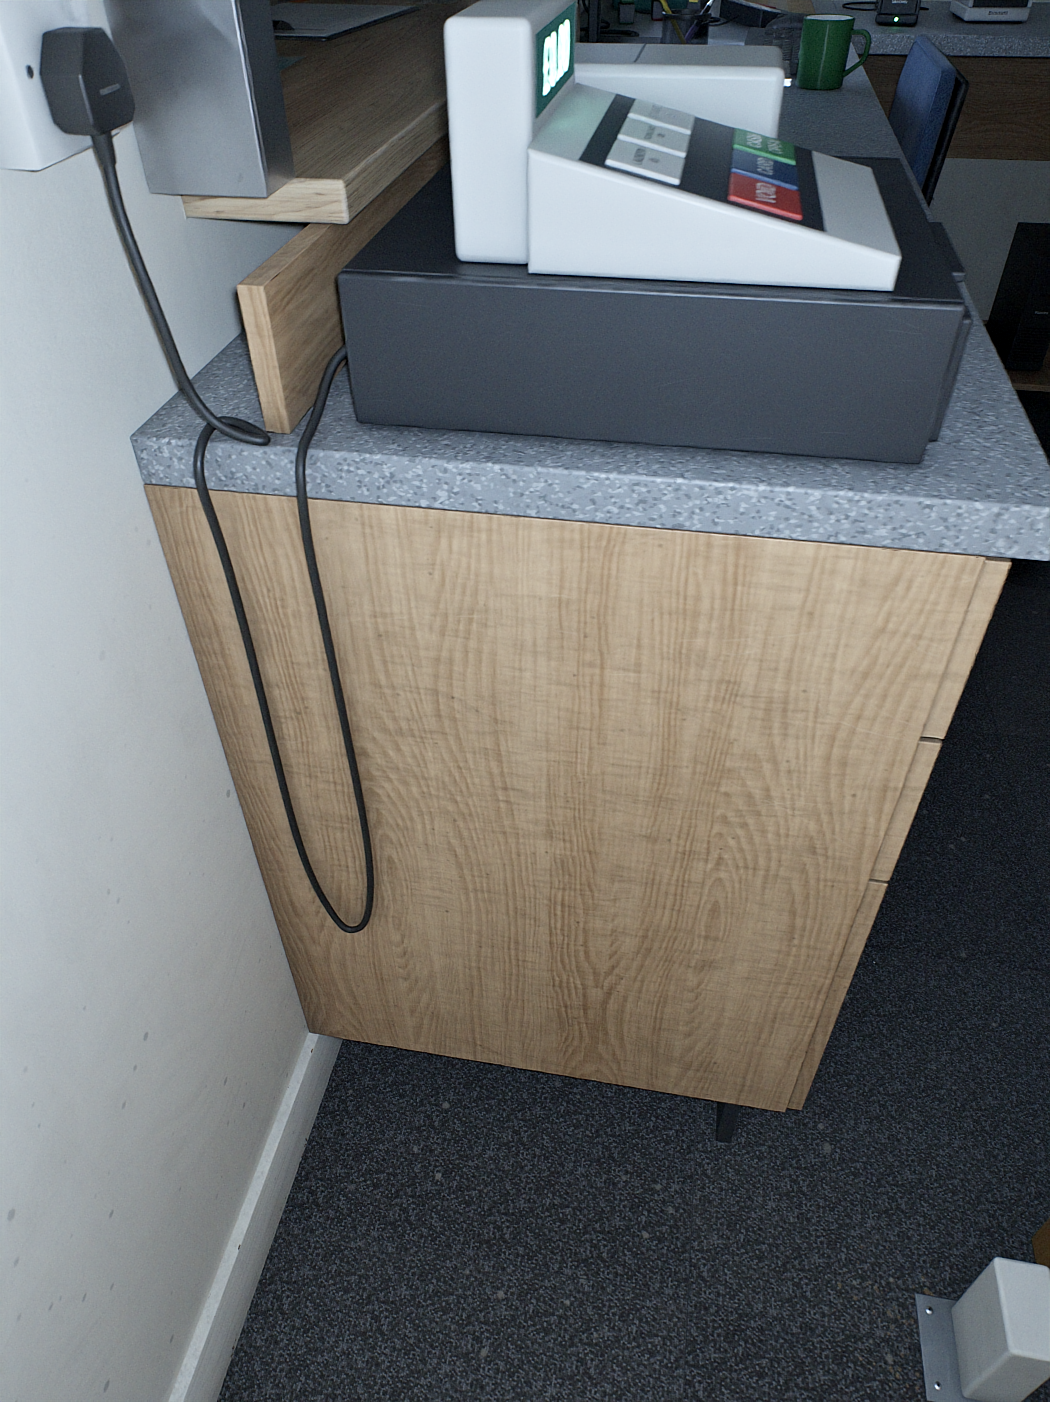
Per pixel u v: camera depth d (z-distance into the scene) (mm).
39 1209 672
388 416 664
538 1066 1151
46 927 644
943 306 556
